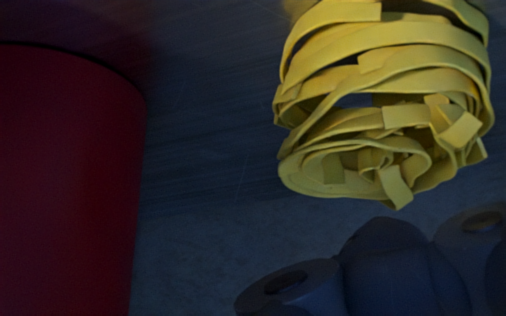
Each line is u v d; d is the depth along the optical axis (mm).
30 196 244
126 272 268
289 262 377
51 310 237
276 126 310
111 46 261
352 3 222
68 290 242
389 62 211
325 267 136
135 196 279
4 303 232
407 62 209
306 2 233
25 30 253
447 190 350
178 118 307
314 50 229
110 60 269
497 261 119
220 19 244
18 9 242
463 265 124
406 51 211
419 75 213
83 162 256
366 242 145
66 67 262
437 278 126
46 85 257
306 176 250
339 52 217
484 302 124
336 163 242
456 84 216
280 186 368
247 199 385
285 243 382
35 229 242
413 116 217
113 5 239
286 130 313
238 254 393
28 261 238
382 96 268
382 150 230
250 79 277
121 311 262
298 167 239
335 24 231
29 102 253
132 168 276
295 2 234
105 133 265
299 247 377
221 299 390
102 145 263
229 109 299
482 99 230
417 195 356
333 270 134
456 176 349
